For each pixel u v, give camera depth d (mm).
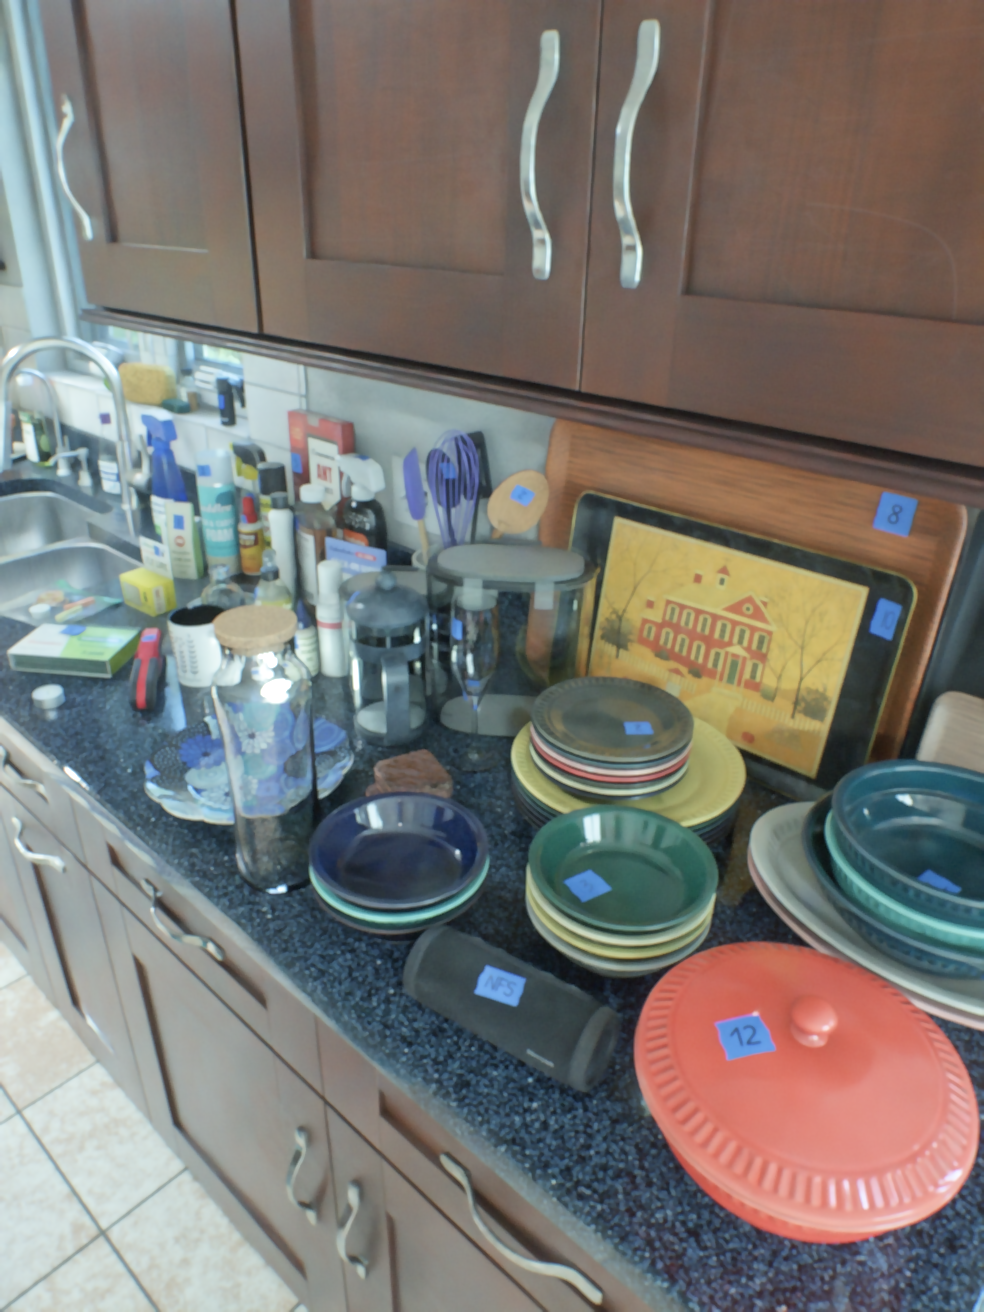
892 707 1019
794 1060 608
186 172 1111
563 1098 724
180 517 1627
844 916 780
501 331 848
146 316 1302
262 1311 1399
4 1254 1464
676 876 870
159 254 1194
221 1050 1185
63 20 1166
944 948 714
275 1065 1041
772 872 883
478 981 747
